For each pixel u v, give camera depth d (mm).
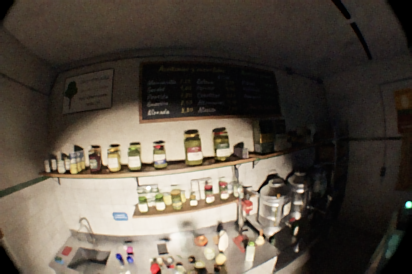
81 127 997
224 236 982
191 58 1285
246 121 1410
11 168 302
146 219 1118
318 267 796
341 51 935
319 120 1809
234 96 1369
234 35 1081
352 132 1443
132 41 1001
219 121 1333
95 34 744
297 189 1213
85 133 1008
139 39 999
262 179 1444
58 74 901
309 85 1773
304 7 565
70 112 959
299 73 1714
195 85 1271
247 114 1400
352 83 1311
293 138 1392
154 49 1193
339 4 324
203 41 1172
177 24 898
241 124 1393
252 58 1476
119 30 809
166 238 1141
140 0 578
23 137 500
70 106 958
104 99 1062
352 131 1443
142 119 1142
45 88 789
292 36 976
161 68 1194
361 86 1139
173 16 800
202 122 1291
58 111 916
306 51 1184
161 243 1065
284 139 1316
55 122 903
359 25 393
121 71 1110
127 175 878
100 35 781
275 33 985
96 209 990
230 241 1073
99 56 1044
